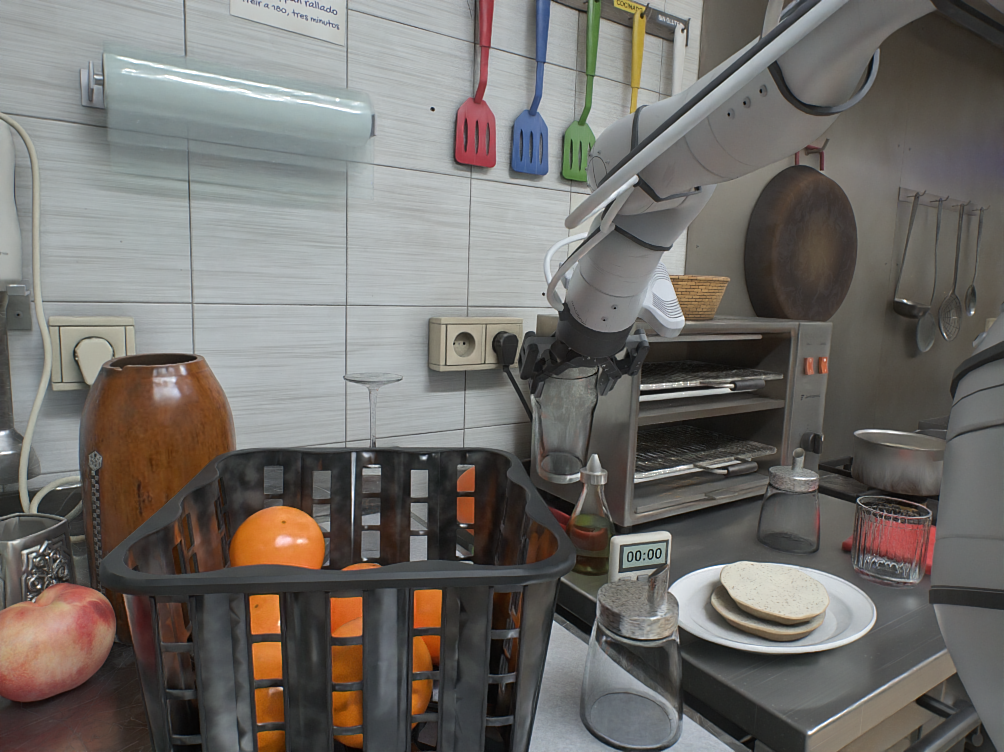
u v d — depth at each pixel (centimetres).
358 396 96.4
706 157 41.2
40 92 71.5
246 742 38.4
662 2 119.3
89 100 73.4
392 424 100.0
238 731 38.0
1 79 69.5
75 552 77.7
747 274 141.2
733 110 37.1
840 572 80.8
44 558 57.9
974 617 16.6
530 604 37.7
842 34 28.3
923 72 171.8
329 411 94.2
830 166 154.1
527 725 40.8
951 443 19.2
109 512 56.8
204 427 59.2
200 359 61.9
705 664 59.8
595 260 57.4
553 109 109.1
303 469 60.2
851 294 166.2
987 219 203.9
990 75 192.8
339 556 60.6
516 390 104.8
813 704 54.5
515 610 47.5
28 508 67.7
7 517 61.1
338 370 94.2
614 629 47.5
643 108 46.2
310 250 89.8
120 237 77.3
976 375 18.8
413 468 61.3
